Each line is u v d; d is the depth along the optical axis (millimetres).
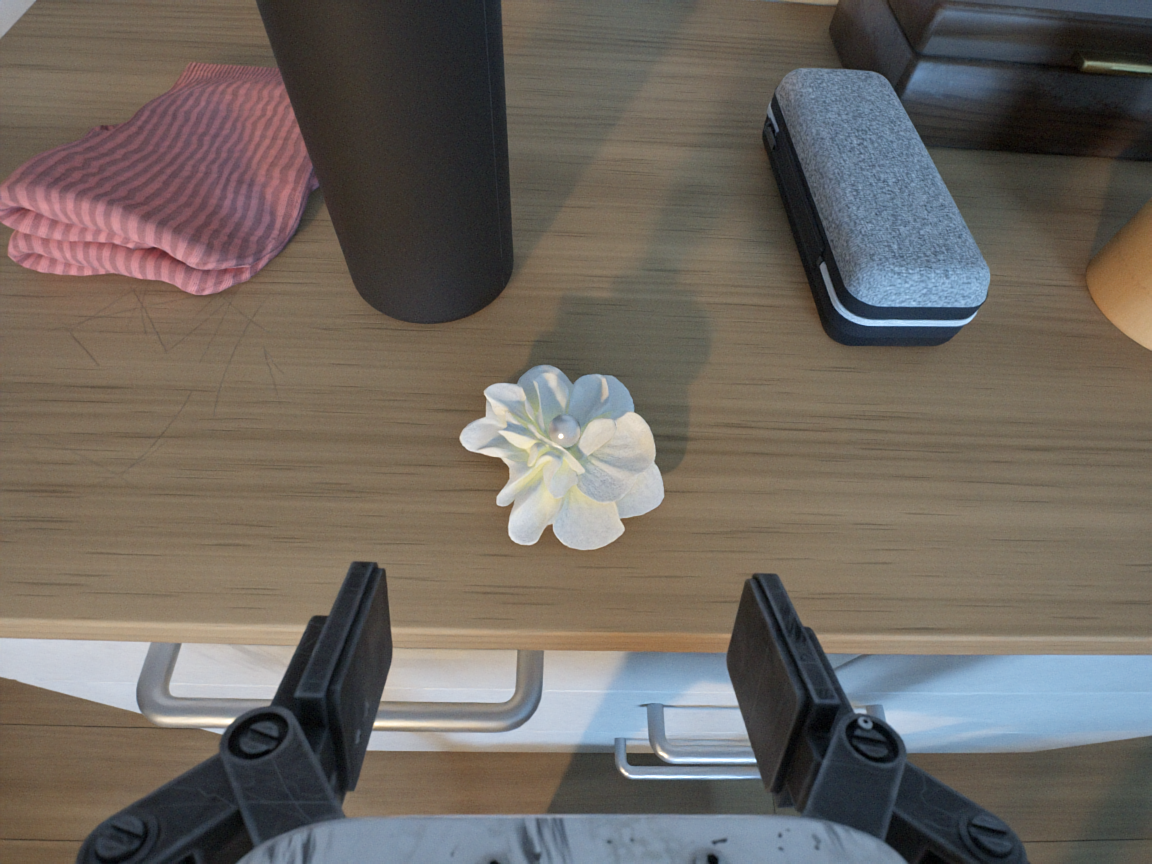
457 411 251
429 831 87
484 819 89
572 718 511
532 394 244
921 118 347
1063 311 300
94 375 250
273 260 288
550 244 303
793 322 286
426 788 873
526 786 882
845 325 266
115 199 254
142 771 863
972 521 239
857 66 380
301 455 237
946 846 102
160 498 225
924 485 246
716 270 301
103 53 366
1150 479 253
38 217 253
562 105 363
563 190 324
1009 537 236
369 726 136
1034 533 238
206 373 254
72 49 367
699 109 369
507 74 377
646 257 302
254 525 222
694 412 257
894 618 218
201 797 100
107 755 870
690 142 352
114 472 229
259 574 213
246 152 302
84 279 276
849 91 309
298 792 97
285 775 99
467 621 209
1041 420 266
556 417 223
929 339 272
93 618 202
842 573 225
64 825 824
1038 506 244
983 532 237
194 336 263
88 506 222
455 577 216
